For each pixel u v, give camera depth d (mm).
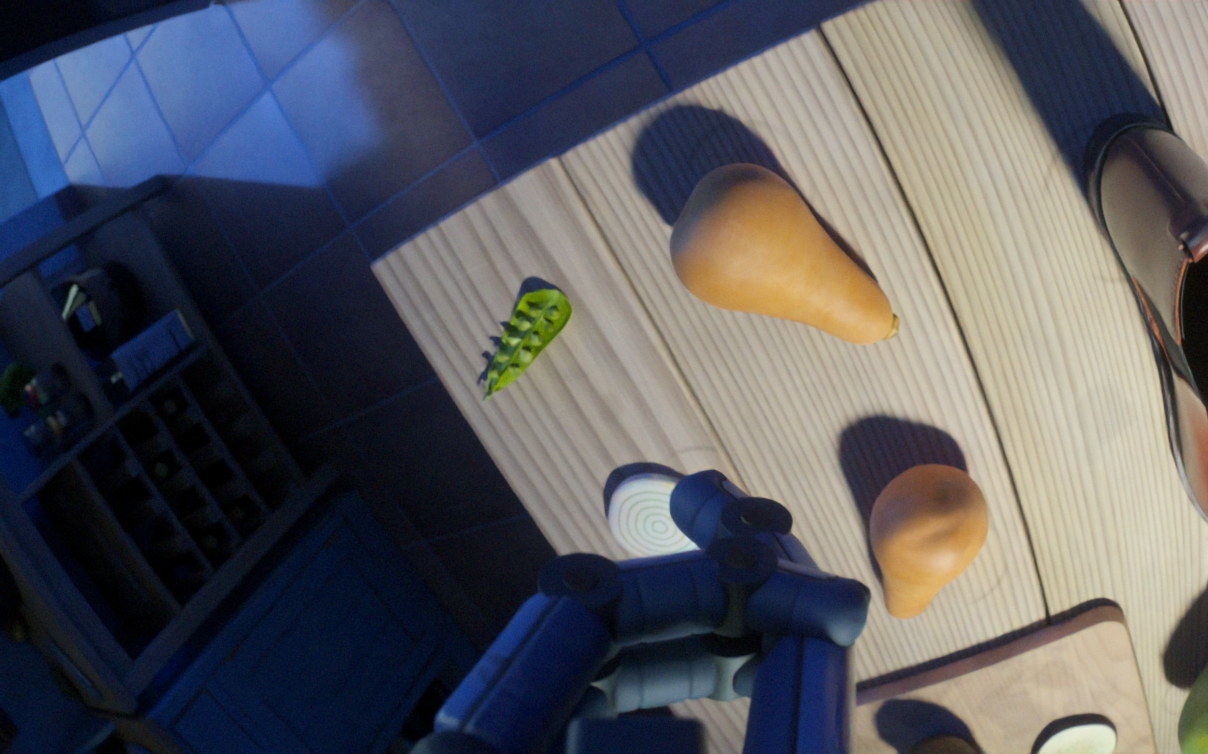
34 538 1206
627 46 1227
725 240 347
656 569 140
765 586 138
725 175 355
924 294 393
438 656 1984
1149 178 246
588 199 431
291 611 1668
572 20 1232
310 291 1700
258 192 1621
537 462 532
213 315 1858
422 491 1876
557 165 429
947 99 341
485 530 1865
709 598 137
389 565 1961
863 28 339
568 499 539
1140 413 373
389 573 1952
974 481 408
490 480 1779
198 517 1659
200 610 1493
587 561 141
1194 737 367
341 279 1653
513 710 111
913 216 390
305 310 1733
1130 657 427
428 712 2231
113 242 1723
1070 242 350
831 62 354
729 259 349
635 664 145
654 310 450
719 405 466
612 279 450
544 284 466
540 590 135
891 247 387
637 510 507
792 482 474
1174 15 270
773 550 145
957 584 469
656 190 416
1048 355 381
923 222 375
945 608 480
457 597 2031
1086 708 459
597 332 469
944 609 481
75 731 1414
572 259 452
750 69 369
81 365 1424
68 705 1430
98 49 1591
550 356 488
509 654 121
